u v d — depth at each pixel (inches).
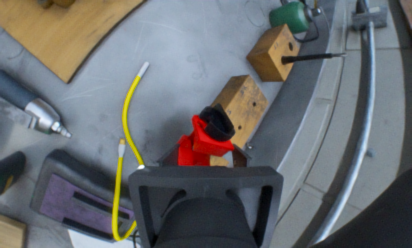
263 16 10.94
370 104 6.38
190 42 8.44
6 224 3.34
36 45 3.84
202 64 9.15
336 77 10.45
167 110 8.66
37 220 4.93
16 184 4.21
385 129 5.33
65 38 4.62
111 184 6.82
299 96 11.19
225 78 10.20
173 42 7.94
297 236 6.42
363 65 8.31
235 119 8.80
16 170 3.78
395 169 3.98
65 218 4.71
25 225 4.31
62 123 5.72
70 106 5.83
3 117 3.61
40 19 3.58
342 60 10.62
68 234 6.18
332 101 9.88
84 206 4.95
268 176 3.06
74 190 5.05
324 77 11.55
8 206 3.80
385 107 5.75
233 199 3.12
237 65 10.50
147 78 7.70
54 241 5.54
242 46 10.40
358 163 5.67
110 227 6.20
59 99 5.43
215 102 9.72
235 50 10.16
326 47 11.24
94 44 5.51
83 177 5.50
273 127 11.59
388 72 6.12
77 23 4.73
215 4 8.59
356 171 5.56
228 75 10.28
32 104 3.86
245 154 4.88
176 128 9.16
